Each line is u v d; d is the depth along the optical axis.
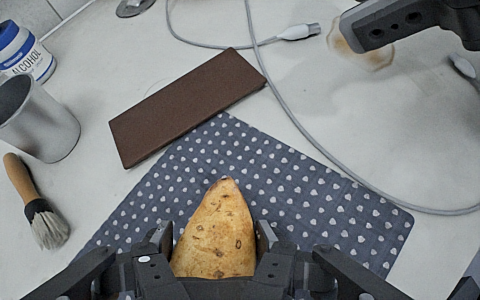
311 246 0.177
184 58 0.306
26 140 0.236
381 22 0.102
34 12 0.396
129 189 0.239
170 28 0.336
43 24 0.417
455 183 0.171
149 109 0.268
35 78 0.347
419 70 0.222
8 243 0.244
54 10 0.416
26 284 0.218
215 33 0.314
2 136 0.222
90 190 0.249
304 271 0.118
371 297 0.080
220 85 0.258
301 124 0.227
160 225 0.154
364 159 0.198
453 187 0.171
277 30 0.290
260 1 0.323
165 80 0.296
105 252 0.118
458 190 0.168
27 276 0.222
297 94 0.242
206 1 0.352
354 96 0.226
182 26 0.337
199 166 0.229
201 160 0.232
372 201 0.180
